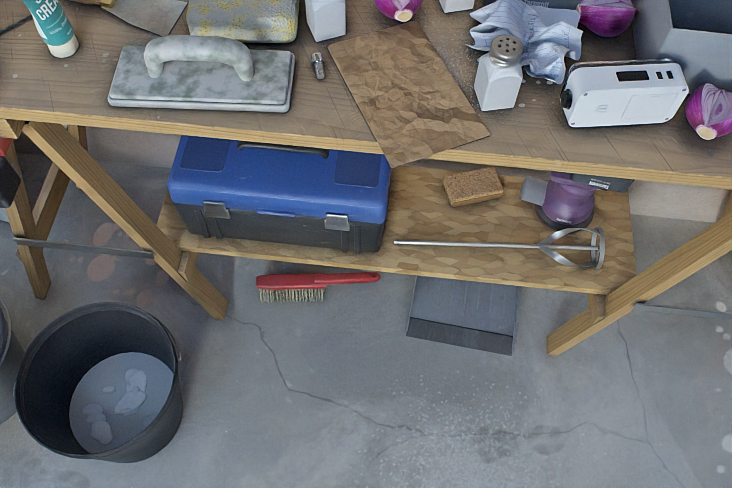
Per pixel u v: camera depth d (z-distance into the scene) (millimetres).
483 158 886
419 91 923
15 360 1360
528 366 1511
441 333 1543
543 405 1468
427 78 935
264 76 911
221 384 1482
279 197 1218
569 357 1522
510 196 1433
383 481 1387
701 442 1432
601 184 1267
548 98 923
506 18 921
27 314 1555
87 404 1390
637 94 843
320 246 1361
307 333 1543
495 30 954
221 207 1251
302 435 1430
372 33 975
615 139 890
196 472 1390
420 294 1590
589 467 1405
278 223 1293
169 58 871
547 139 889
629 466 1407
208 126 892
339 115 903
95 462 1396
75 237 1656
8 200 994
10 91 918
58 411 1340
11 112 910
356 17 994
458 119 901
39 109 903
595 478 1394
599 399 1476
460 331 1543
